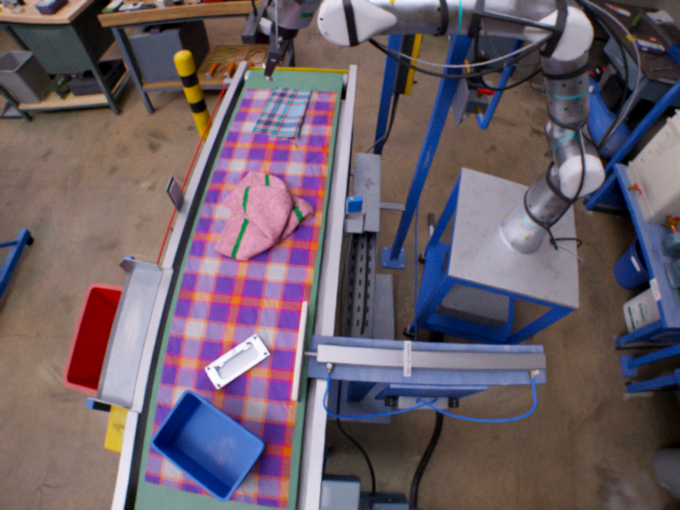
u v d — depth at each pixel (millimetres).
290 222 994
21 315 1609
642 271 1645
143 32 1840
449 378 805
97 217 1930
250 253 940
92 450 1339
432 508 1327
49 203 1968
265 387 812
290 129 1183
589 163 733
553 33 480
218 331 867
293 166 1118
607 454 1412
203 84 2130
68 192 2013
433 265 1630
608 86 1960
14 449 1303
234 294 915
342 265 1855
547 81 678
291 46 2331
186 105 2395
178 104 2401
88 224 1905
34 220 1903
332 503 687
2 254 1777
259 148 1149
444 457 1436
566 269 1078
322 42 2814
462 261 1075
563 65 602
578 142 767
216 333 865
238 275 940
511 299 1565
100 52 2008
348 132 1182
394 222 1989
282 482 711
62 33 1710
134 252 1835
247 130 1188
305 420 839
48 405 1409
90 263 1788
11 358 1495
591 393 1565
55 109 2245
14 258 1678
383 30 552
